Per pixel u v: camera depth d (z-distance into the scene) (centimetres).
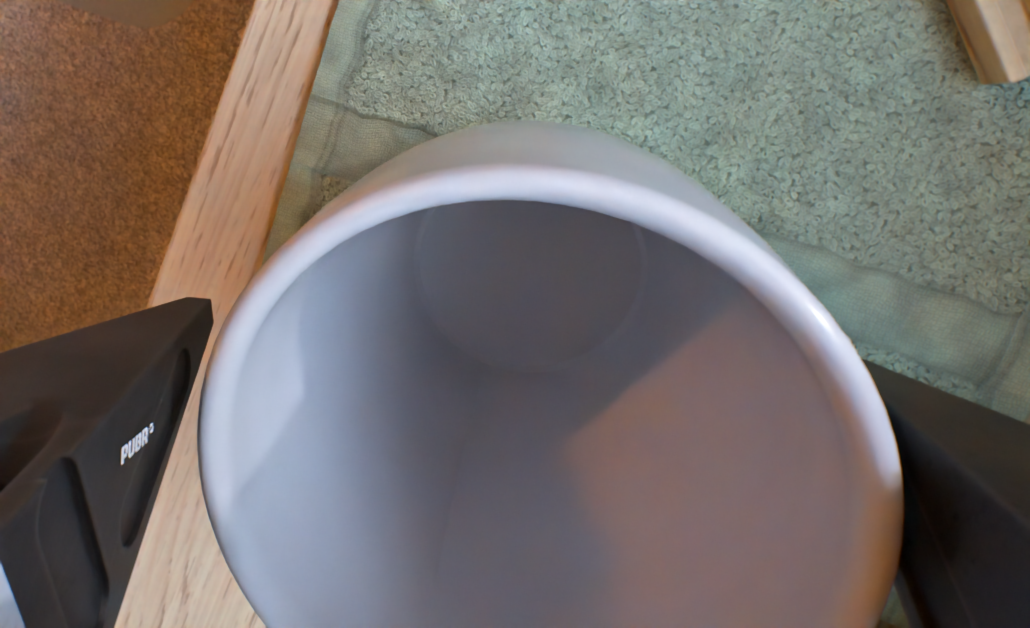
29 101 94.2
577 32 21.6
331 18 23.4
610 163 9.8
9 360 10.6
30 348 11.0
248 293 10.5
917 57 19.9
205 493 11.5
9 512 7.3
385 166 11.8
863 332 20.8
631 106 21.5
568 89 21.8
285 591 11.9
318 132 23.5
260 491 12.4
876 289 20.6
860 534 9.1
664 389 16.3
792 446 11.2
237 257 24.8
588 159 9.8
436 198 9.5
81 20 91.7
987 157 19.8
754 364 13.0
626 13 21.3
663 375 16.6
